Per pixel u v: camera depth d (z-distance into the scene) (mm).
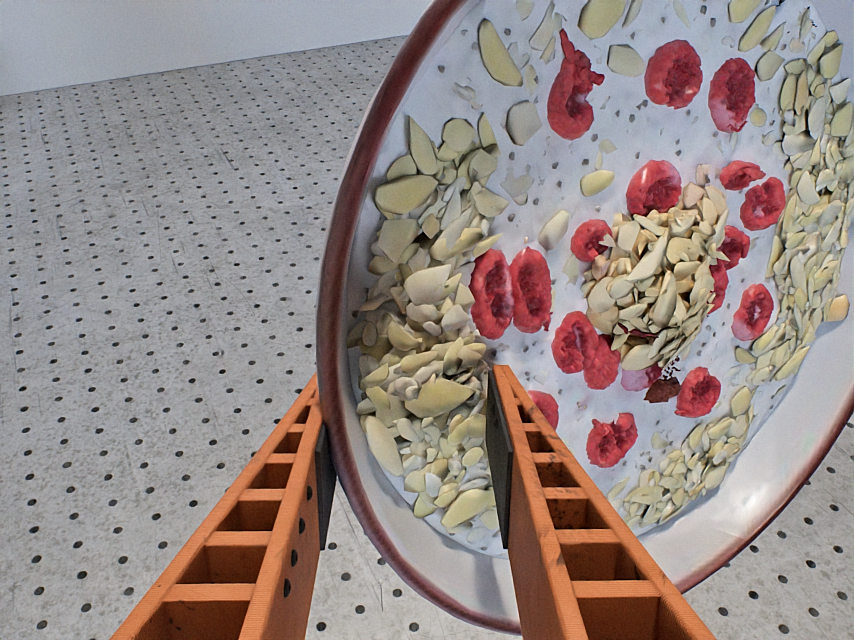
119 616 447
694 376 218
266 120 998
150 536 490
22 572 469
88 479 526
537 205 173
